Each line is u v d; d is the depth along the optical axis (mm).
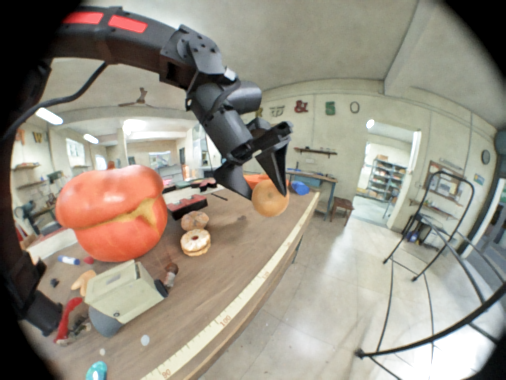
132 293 54
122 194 91
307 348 332
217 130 112
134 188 113
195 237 208
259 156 108
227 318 98
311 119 1813
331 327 428
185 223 255
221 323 90
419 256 704
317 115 1709
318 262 1027
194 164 5205
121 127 1574
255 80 1617
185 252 181
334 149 1701
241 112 142
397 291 475
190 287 128
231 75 83
